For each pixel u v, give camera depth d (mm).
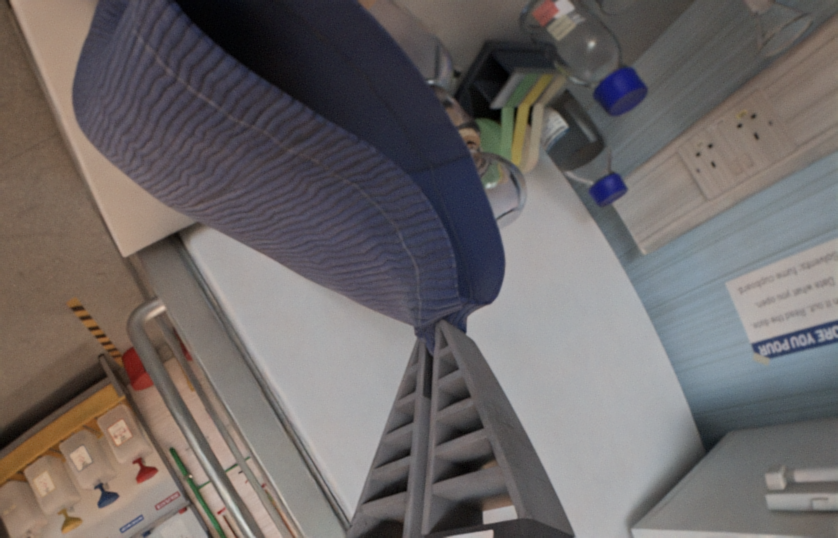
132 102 73
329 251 139
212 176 106
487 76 312
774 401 487
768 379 479
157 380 449
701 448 615
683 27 243
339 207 114
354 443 481
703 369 583
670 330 601
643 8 224
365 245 129
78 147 216
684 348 596
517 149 388
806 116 196
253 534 481
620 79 225
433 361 148
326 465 477
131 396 2332
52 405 2153
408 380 159
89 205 1057
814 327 366
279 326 455
